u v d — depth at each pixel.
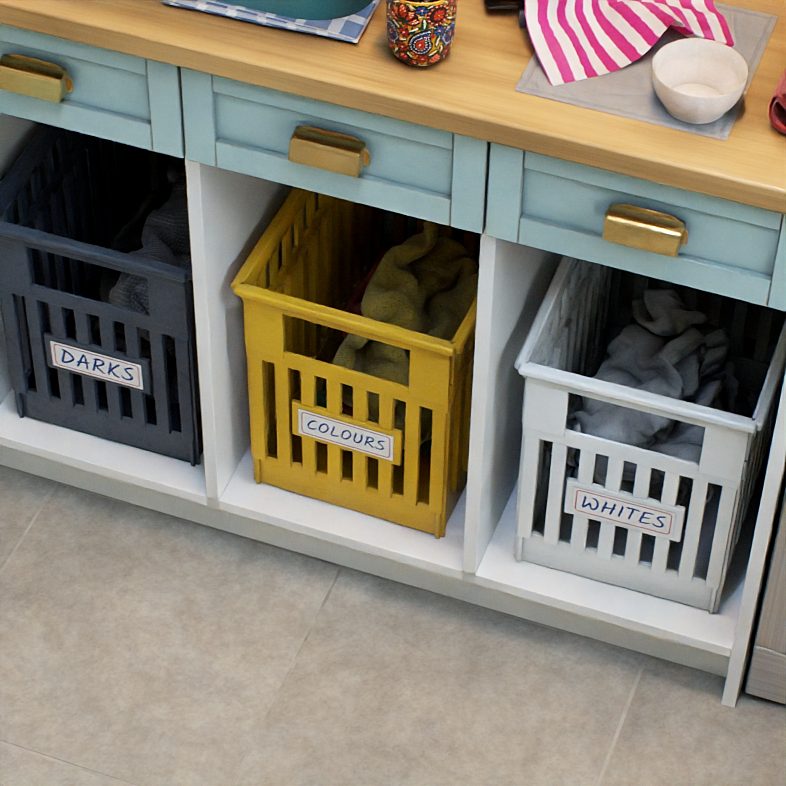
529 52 2.514
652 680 3.049
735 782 2.938
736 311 3.165
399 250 3.031
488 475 2.927
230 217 2.844
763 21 2.557
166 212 3.142
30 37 2.616
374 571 3.164
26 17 2.569
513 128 2.431
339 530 3.068
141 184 3.405
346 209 3.167
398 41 2.466
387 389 2.890
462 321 3.059
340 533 3.065
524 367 2.761
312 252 3.074
